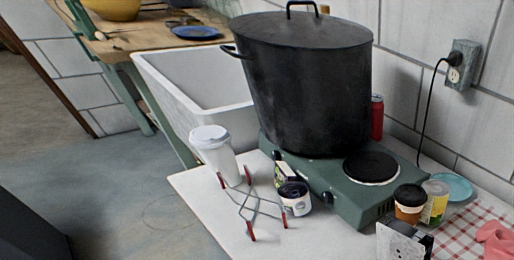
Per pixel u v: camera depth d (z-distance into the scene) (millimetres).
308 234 673
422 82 851
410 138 1008
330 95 635
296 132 687
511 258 682
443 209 707
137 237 1532
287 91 613
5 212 1109
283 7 1124
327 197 683
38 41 1660
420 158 960
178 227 1610
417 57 818
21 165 1806
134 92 2080
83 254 1426
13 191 1653
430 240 537
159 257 1464
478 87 744
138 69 997
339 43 581
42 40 1669
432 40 760
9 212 1134
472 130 817
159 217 1644
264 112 679
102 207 1647
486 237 689
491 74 699
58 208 1604
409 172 762
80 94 1898
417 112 929
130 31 1137
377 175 712
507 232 731
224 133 664
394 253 583
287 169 717
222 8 1458
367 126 786
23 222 1181
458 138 865
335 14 949
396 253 578
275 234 662
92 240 1488
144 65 931
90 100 1947
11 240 1037
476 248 701
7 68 2659
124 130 2166
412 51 819
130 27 1161
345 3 896
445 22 712
